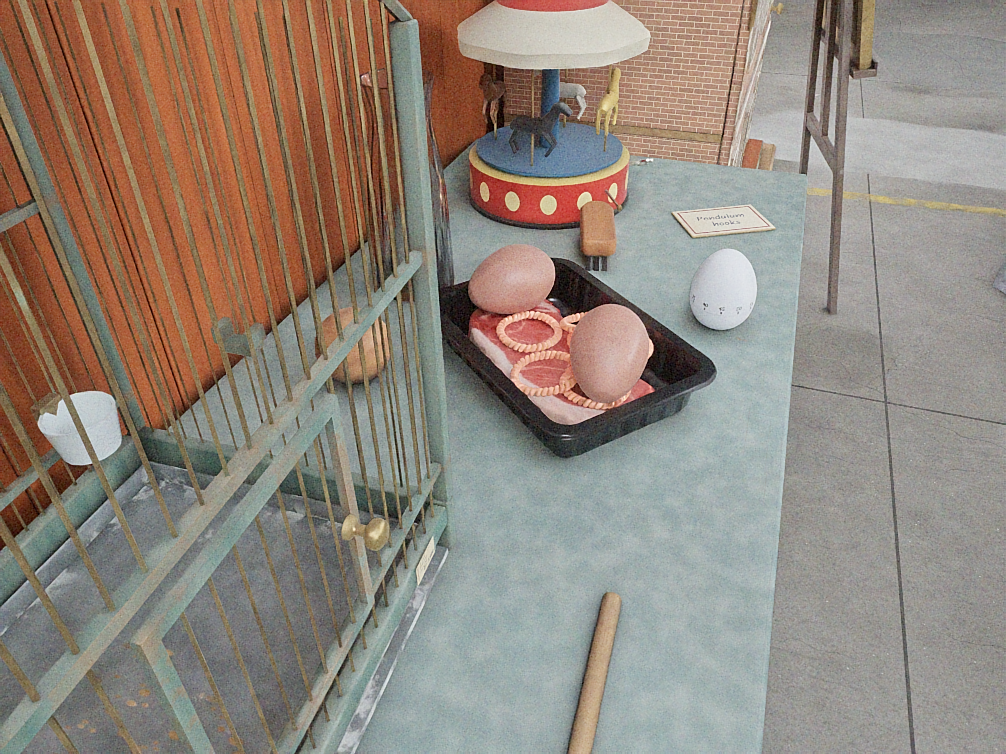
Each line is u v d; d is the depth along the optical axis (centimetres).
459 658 43.4
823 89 214.3
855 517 160.0
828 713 125.8
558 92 87.2
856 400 191.2
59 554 46.9
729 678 42.2
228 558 48.2
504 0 80.5
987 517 159.5
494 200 88.1
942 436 179.9
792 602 143.3
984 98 381.5
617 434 57.0
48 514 46.8
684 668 42.7
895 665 132.5
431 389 41.8
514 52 75.8
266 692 40.8
